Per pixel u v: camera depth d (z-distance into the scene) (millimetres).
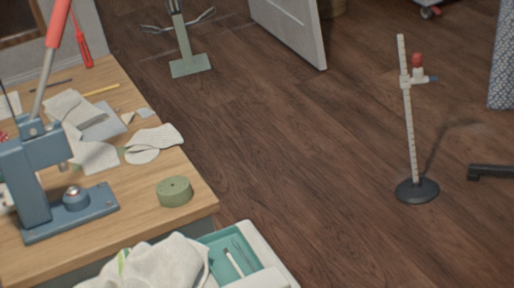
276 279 969
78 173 1818
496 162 2993
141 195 1693
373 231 2789
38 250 1596
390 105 3484
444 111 3361
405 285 2537
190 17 4768
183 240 1481
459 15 4108
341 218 2884
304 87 3768
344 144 3291
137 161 1803
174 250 1451
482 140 3130
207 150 3453
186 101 3872
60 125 1602
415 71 2660
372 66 3818
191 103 3845
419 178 2964
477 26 3965
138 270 1449
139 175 1762
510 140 3095
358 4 4466
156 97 3967
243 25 4520
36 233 1619
